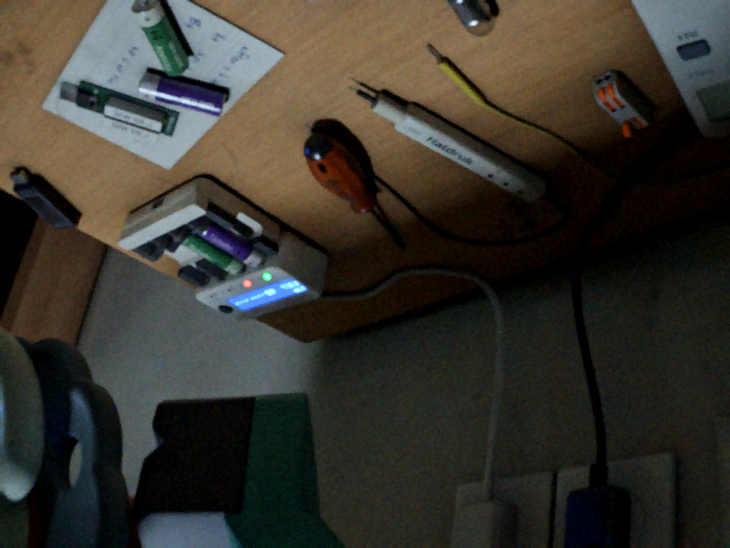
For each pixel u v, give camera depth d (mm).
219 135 514
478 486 567
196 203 540
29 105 510
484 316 651
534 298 619
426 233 580
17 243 1874
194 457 73
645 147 464
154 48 426
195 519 68
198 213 547
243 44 437
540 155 486
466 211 549
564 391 560
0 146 556
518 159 493
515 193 503
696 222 535
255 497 68
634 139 459
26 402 75
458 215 555
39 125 528
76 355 79
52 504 76
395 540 614
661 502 457
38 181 580
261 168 539
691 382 488
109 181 578
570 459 531
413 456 641
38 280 1294
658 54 399
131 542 87
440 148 475
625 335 541
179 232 573
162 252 618
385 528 628
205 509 67
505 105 452
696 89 385
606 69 415
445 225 568
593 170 490
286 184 552
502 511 518
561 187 510
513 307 631
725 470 444
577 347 568
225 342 942
